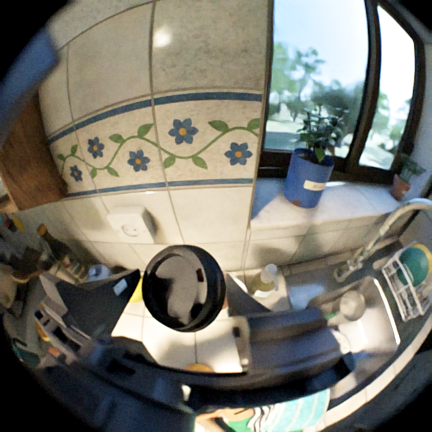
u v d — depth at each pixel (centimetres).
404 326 19.9
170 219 29.0
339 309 41.9
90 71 8.7
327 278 42.8
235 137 20.0
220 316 35.1
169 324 8.7
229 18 8.3
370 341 29.0
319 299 41.5
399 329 20.2
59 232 27.9
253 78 14.5
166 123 17.3
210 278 10.2
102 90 11.6
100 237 30.8
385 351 18.4
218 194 26.3
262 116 18.3
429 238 33.4
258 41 10.9
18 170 6.3
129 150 18.7
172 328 9.1
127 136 17.3
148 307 9.7
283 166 48.9
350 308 45.7
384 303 31.1
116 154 18.6
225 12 7.5
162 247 35.0
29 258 28.9
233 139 20.1
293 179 34.1
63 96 9.0
